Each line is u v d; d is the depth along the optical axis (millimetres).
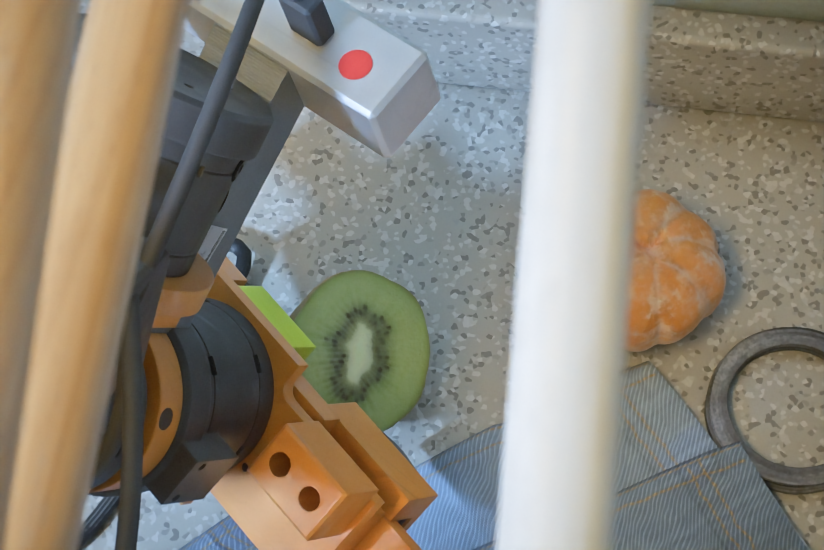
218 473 617
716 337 772
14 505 199
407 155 807
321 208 798
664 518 735
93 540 740
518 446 142
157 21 224
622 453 749
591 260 142
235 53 509
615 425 142
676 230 746
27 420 203
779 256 786
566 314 141
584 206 142
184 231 548
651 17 774
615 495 739
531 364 142
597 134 143
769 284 781
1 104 165
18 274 165
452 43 792
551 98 144
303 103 589
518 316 143
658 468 746
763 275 782
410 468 666
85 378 206
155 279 500
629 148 144
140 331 489
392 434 757
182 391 600
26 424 202
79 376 205
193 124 530
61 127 172
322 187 802
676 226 747
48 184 170
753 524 733
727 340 771
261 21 577
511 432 142
